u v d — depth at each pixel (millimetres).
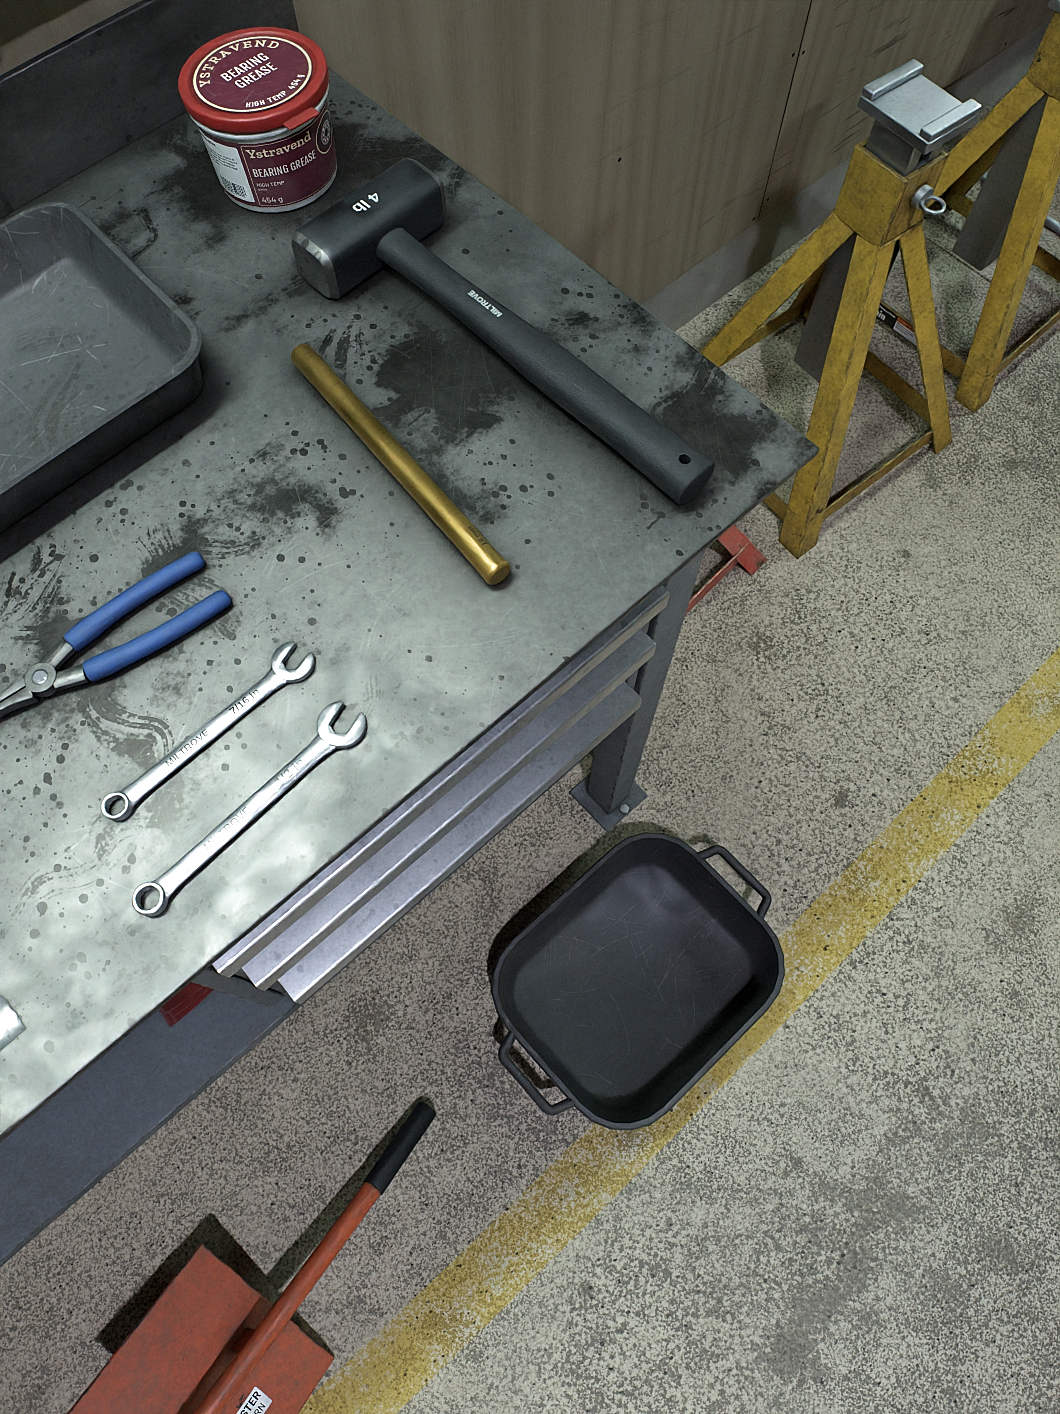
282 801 597
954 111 1167
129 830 590
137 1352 1130
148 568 661
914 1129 1339
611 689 829
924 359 1566
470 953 1440
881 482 1751
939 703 1585
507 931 1452
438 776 687
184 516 676
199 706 621
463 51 1043
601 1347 1242
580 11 1116
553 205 1348
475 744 696
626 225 1509
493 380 719
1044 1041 1381
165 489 685
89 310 748
